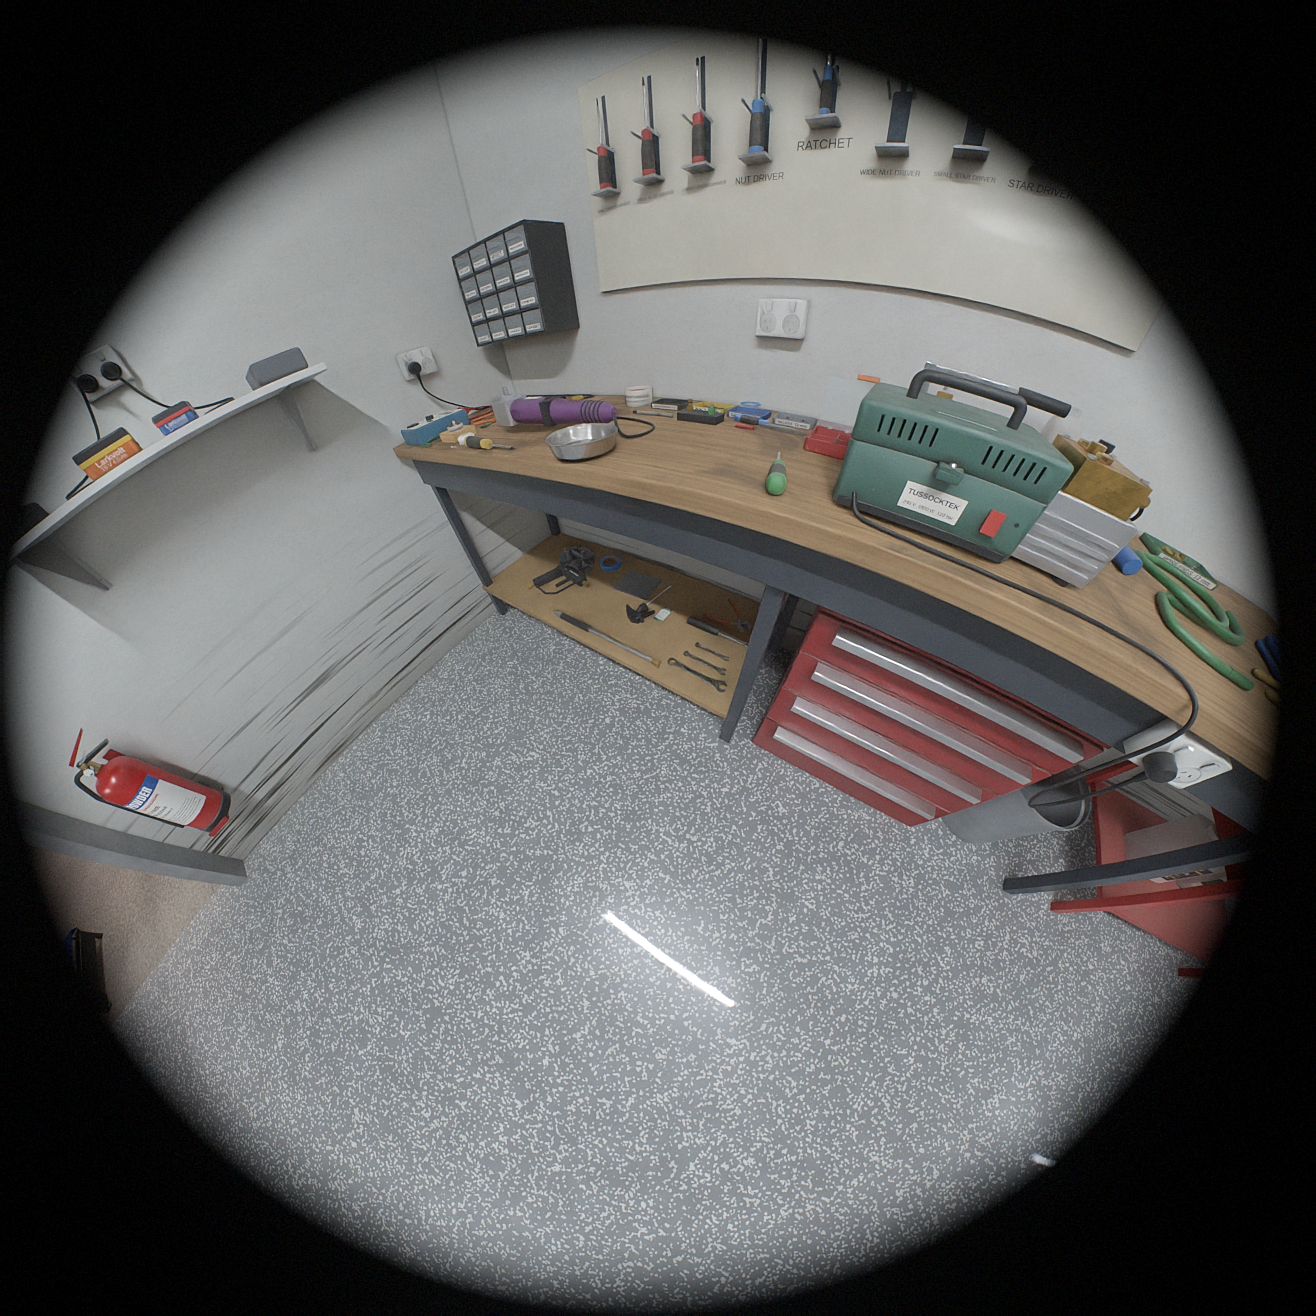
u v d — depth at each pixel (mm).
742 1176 436
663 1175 452
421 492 1101
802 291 532
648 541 657
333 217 445
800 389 698
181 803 623
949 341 447
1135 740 274
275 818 1018
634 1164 471
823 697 741
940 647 429
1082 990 504
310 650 983
